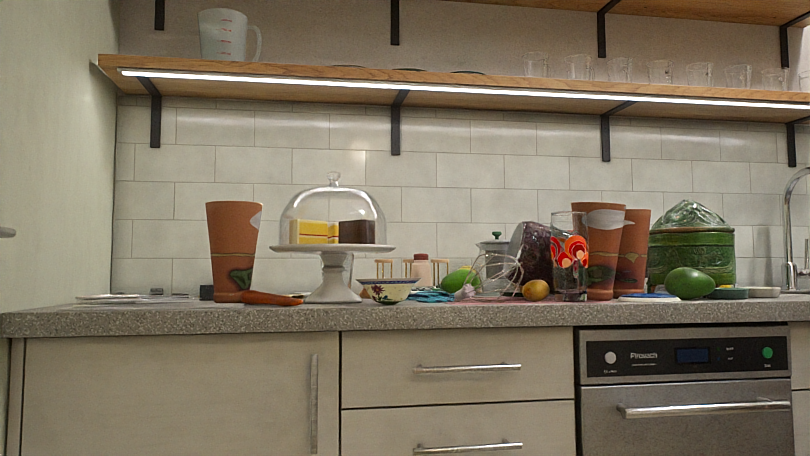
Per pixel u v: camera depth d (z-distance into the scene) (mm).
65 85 1300
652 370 1243
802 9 1932
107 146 1591
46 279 1212
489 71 1869
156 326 1061
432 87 1592
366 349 1161
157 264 1647
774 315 1277
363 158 1769
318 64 1777
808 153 2038
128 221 1642
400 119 1798
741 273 1959
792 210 2010
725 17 1990
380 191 1771
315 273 1719
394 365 1168
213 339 1113
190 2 1725
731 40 2030
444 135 1818
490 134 1844
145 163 1661
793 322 1329
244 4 1752
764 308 1274
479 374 1196
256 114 1725
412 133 1801
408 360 1174
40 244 1182
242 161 1708
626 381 1233
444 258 1789
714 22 2024
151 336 1095
